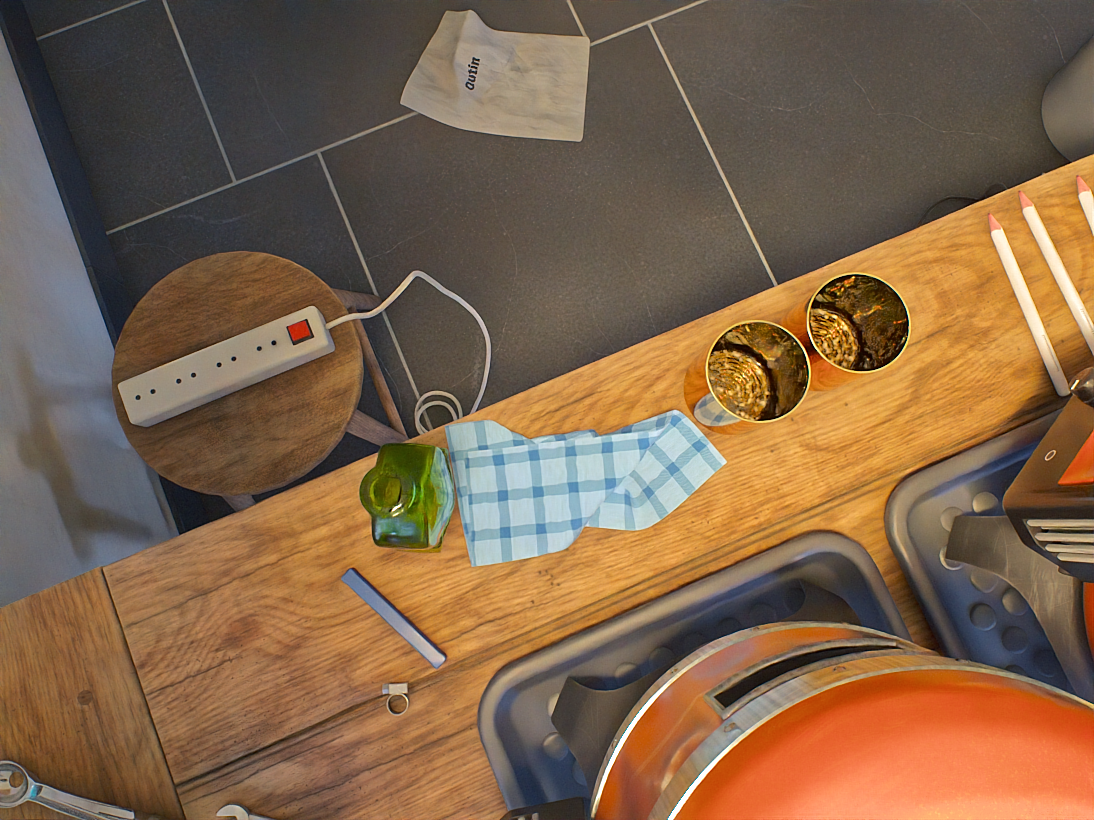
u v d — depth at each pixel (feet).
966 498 2.246
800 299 2.342
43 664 2.181
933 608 2.112
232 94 5.152
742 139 5.111
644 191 5.056
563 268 4.977
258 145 5.099
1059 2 5.261
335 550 2.229
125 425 3.307
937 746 1.015
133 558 2.225
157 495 4.276
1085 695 1.917
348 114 5.132
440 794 2.131
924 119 5.134
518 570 2.221
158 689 2.171
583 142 5.106
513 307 4.938
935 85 5.170
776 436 2.280
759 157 5.092
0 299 3.535
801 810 1.004
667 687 1.593
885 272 2.355
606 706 1.962
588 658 2.155
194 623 2.198
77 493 3.500
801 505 2.250
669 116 5.134
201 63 5.184
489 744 2.057
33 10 5.239
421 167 5.078
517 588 2.214
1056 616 1.944
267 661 2.183
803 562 2.184
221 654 2.186
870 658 1.229
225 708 2.164
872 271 2.356
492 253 4.991
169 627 2.196
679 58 5.196
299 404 3.330
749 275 4.973
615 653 2.179
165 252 4.988
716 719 1.272
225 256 3.419
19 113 4.558
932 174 5.077
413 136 5.110
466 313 4.932
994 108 5.146
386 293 4.951
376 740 2.151
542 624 2.214
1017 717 1.046
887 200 5.050
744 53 5.202
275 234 5.008
